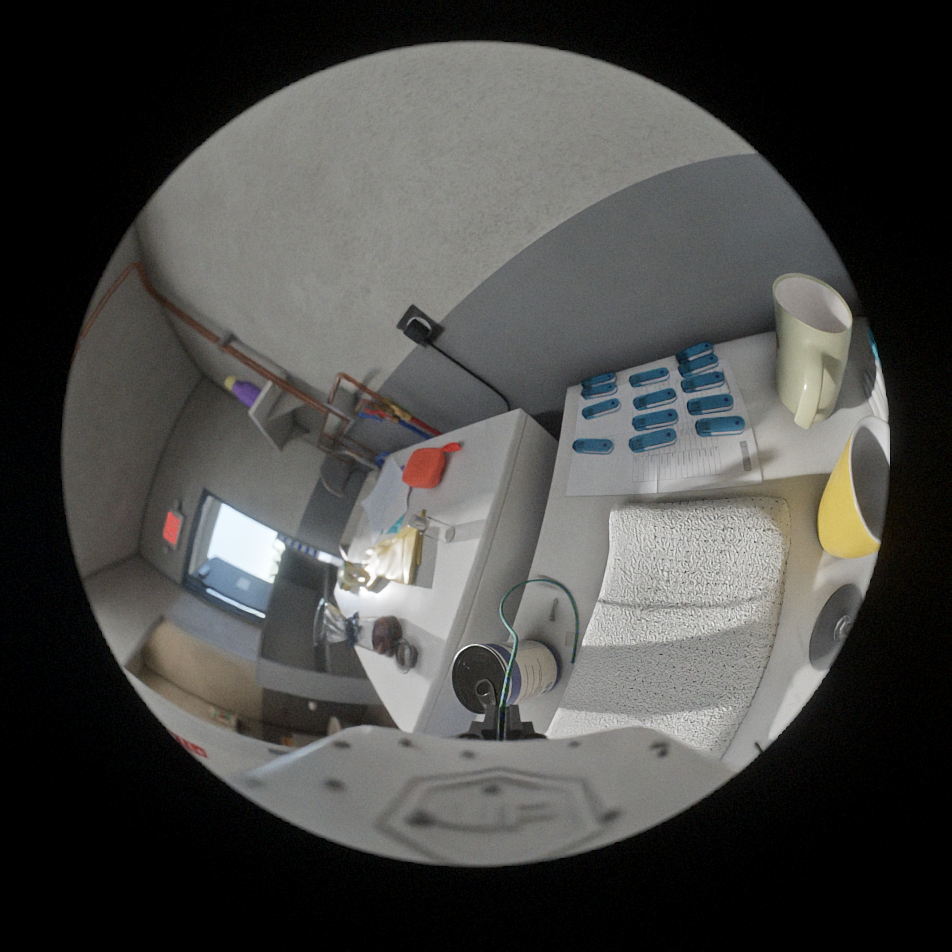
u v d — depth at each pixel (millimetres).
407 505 553
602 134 63
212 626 733
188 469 1016
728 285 138
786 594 61
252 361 619
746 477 142
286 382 711
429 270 291
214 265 249
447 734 218
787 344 75
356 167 135
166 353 566
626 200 126
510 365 434
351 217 211
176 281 247
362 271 306
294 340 526
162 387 646
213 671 645
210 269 256
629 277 210
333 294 361
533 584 286
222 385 1211
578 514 291
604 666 151
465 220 209
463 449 477
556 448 453
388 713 1279
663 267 175
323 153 100
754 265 90
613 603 183
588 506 286
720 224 83
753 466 138
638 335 278
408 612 350
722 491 161
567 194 147
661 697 94
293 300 383
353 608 524
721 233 92
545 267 244
